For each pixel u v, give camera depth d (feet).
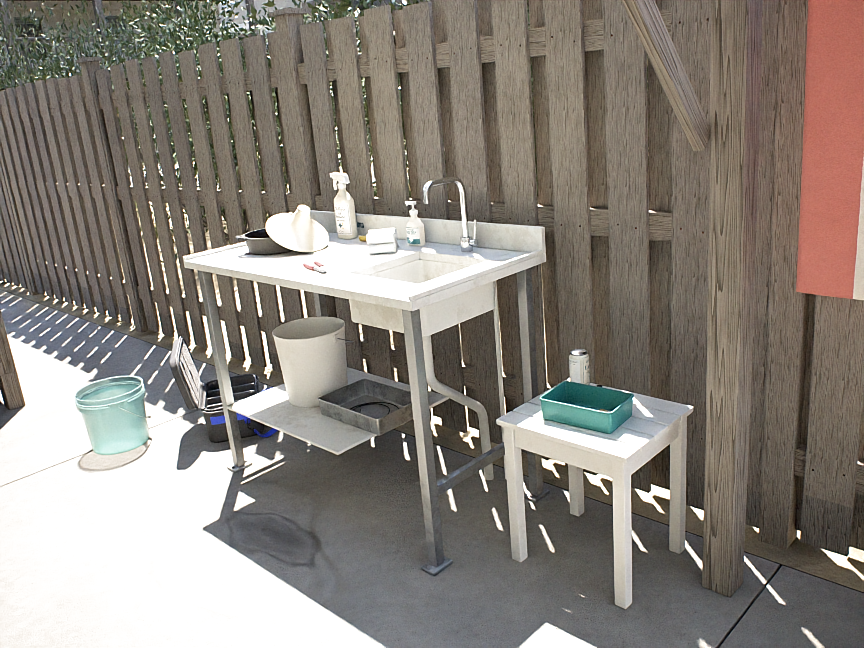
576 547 8.166
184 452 11.309
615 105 7.790
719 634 6.710
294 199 12.116
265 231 10.258
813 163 5.217
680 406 7.500
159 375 14.736
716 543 7.094
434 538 7.876
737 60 5.780
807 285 5.483
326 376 9.922
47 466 11.247
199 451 11.298
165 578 8.275
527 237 8.402
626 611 7.118
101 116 16.307
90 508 9.915
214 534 9.054
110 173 16.634
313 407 10.025
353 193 11.064
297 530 8.984
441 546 7.977
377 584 7.858
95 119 16.380
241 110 12.472
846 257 5.242
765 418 7.554
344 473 10.245
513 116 8.718
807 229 5.377
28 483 10.762
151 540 9.043
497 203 9.392
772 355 7.328
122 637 7.384
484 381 10.236
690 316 7.852
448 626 7.145
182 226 14.971
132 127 15.378
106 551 8.892
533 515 8.845
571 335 9.000
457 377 10.588
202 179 13.943
